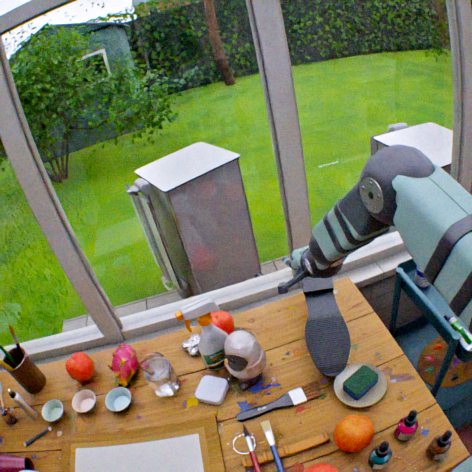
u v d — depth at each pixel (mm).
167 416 796
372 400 714
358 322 927
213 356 855
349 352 781
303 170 935
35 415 812
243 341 772
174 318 1098
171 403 827
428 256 315
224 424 757
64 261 905
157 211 2005
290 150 897
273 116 855
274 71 785
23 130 726
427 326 1198
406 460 581
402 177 331
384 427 663
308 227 1032
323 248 541
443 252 291
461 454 545
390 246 1165
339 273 1163
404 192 325
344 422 636
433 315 802
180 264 2141
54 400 837
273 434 714
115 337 1081
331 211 486
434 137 1632
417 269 944
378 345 850
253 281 1165
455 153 1079
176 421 781
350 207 434
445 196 310
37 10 581
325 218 503
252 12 718
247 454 683
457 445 566
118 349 916
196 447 706
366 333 890
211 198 1858
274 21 723
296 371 844
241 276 2193
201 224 1880
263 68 793
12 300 2614
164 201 1798
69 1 607
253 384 837
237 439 719
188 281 2173
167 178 1791
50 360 1066
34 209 812
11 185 5392
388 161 346
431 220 299
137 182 1793
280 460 637
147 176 1871
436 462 552
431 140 1608
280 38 746
